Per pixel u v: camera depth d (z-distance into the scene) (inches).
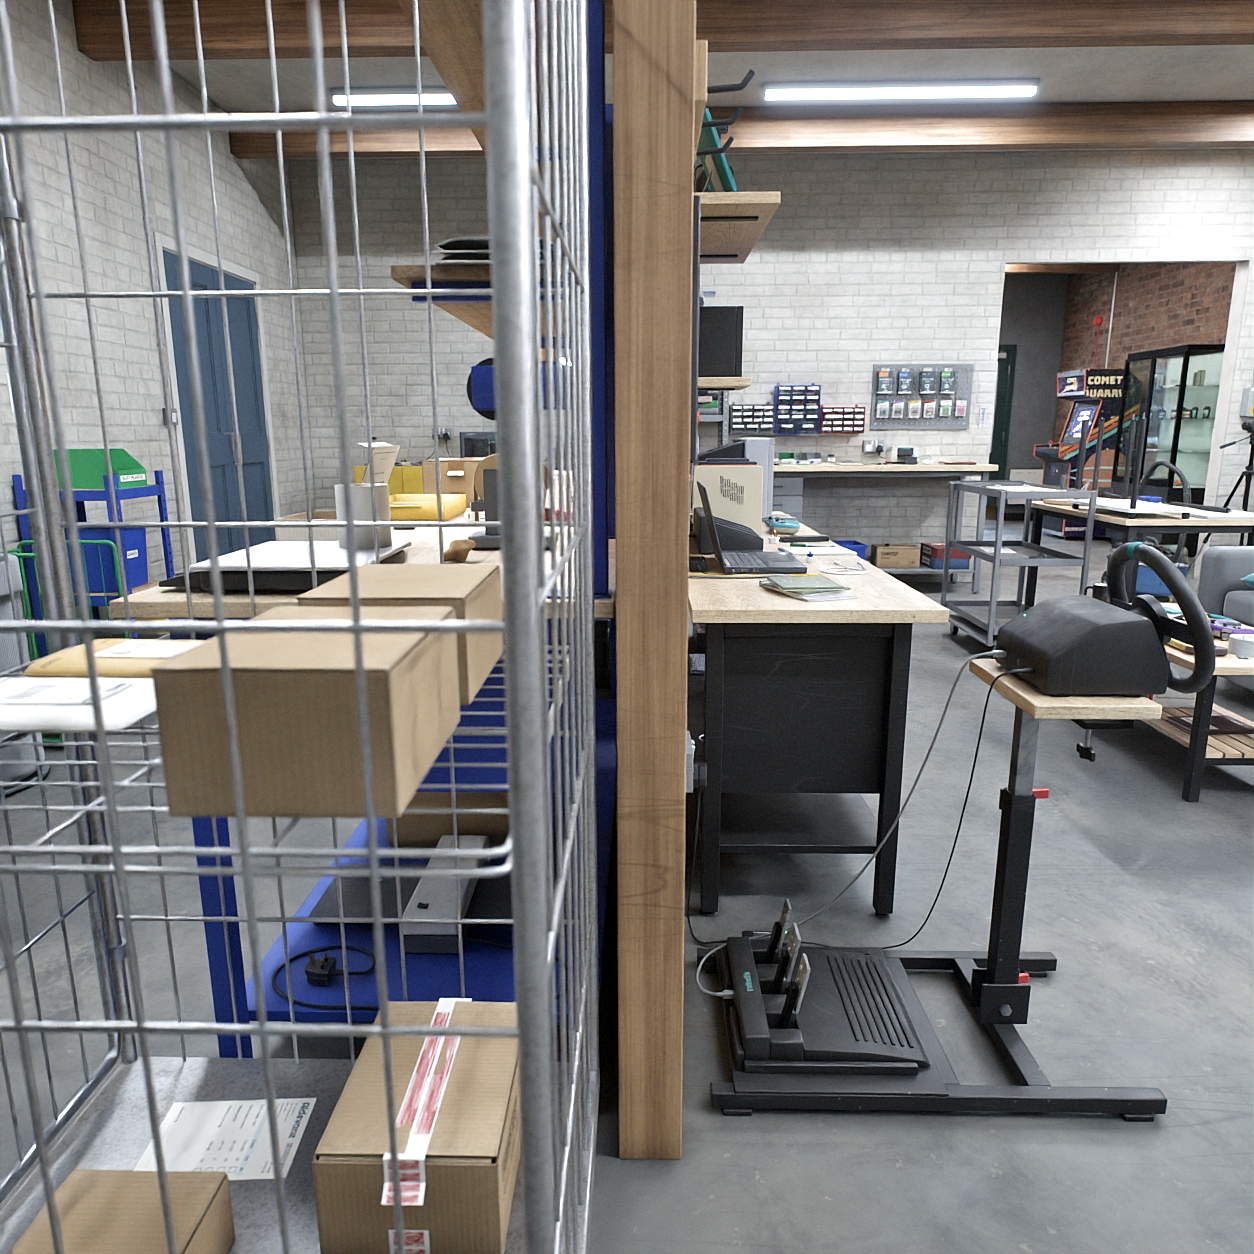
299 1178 47.25
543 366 49.35
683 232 44.55
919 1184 54.65
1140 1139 58.03
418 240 251.76
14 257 45.49
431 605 37.33
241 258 219.11
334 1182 41.44
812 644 80.38
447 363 258.93
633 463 47.09
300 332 257.03
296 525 48.42
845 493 264.33
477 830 81.46
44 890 90.19
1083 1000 72.15
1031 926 82.90
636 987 53.90
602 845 84.66
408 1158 41.04
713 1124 59.44
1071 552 332.47
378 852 25.14
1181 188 244.20
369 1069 46.81
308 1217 44.91
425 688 30.37
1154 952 78.71
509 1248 43.16
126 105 170.11
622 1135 56.22
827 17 151.56
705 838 82.88
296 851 25.20
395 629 22.94
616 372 46.10
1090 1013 70.54
